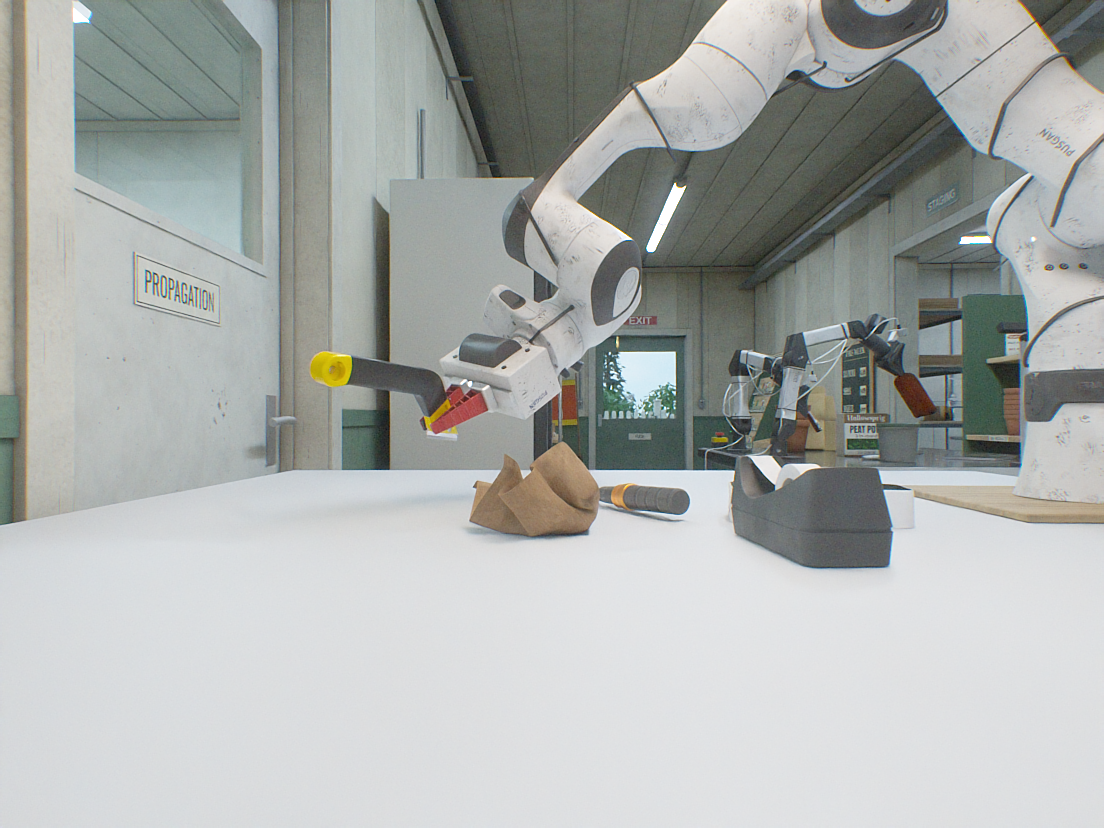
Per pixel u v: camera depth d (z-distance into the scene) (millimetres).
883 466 2427
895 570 499
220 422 1554
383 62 2458
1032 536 645
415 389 825
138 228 1267
